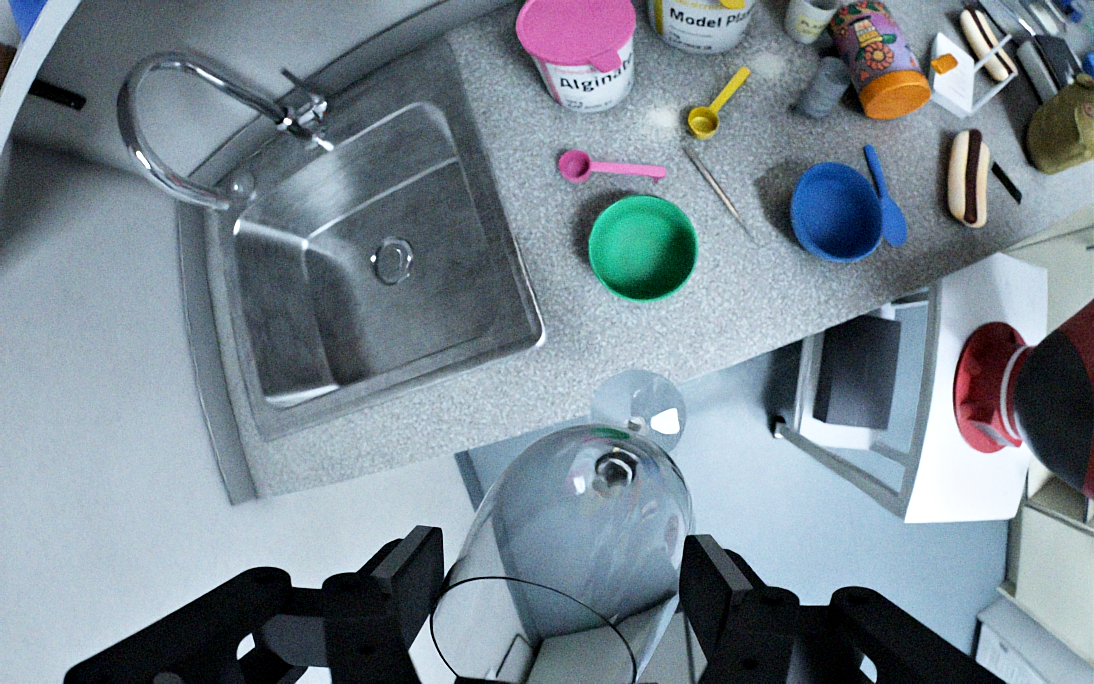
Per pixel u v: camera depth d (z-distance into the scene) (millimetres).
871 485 613
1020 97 355
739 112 474
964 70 367
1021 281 435
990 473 445
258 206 642
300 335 744
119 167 480
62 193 365
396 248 756
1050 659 474
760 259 470
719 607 81
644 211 464
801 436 1038
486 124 544
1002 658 728
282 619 67
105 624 272
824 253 393
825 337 1039
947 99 383
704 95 484
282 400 644
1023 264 433
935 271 416
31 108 248
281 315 712
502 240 533
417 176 749
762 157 469
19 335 281
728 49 474
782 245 464
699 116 481
